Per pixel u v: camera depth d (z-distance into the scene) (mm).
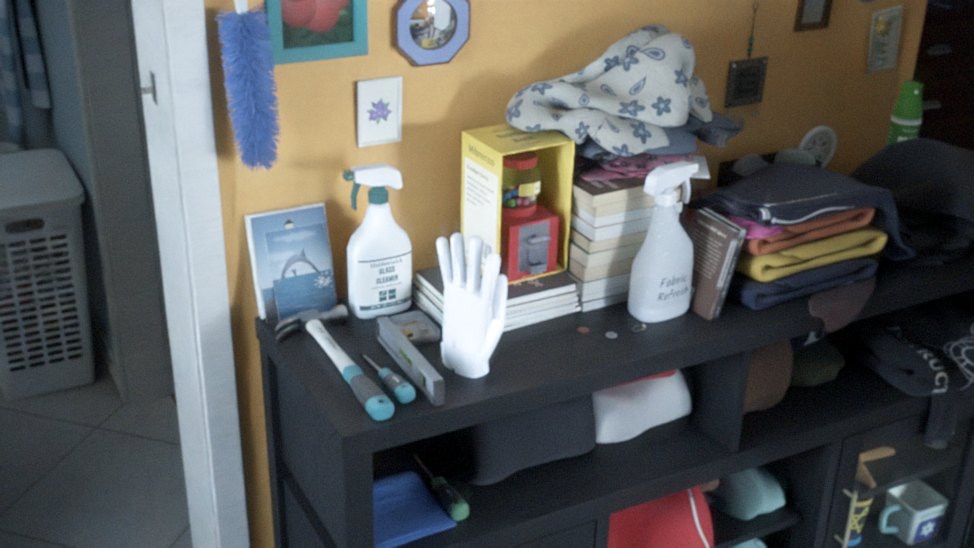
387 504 1907
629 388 2084
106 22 2815
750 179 2102
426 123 1995
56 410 3230
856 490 2395
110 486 2923
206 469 2067
